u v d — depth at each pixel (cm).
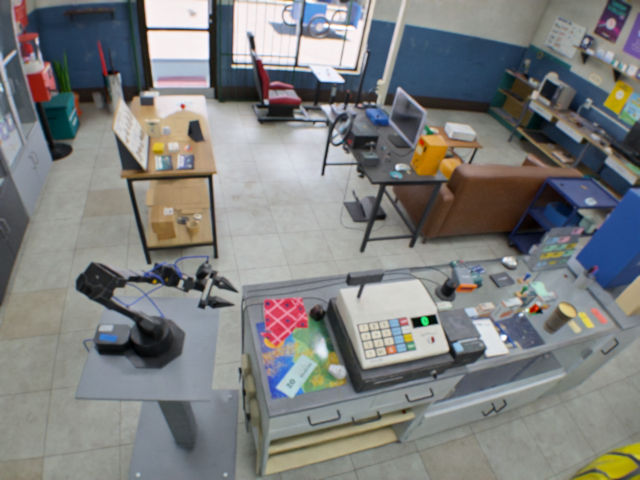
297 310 146.6
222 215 325.0
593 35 441.9
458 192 297.7
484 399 187.9
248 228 318.6
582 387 257.7
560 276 205.9
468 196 302.5
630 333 185.7
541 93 493.3
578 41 464.3
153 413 199.3
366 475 196.4
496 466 209.3
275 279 283.2
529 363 207.5
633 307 175.5
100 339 119.3
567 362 206.2
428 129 416.1
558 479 207.8
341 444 196.4
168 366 122.9
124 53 410.7
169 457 185.3
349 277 121.7
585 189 310.4
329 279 162.5
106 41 394.3
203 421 201.3
